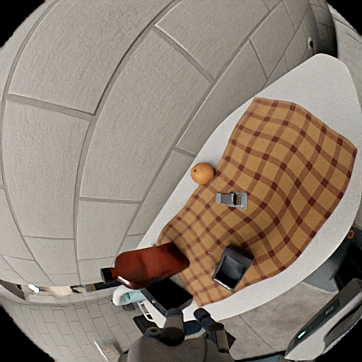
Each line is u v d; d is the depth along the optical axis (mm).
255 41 253
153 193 458
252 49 272
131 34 140
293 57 373
